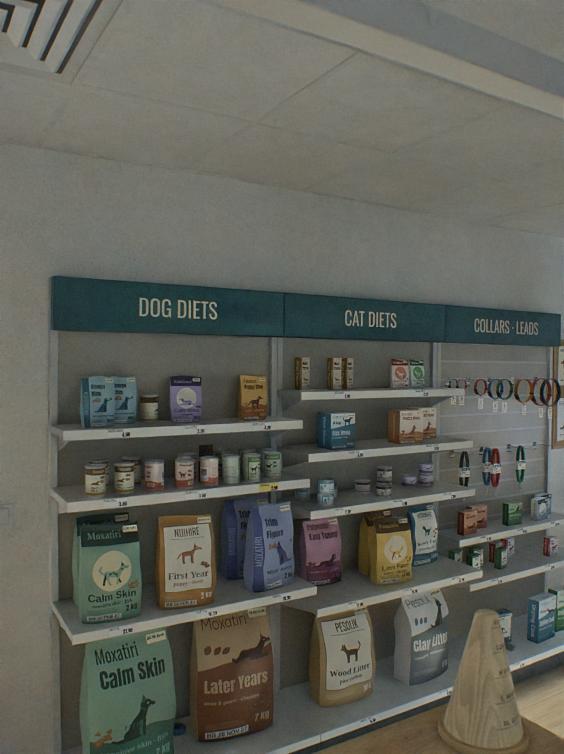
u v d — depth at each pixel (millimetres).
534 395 3864
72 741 2466
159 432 2380
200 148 2405
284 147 2388
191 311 2616
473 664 1443
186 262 2710
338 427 2838
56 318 2340
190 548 2373
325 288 3081
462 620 3582
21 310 2372
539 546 3879
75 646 2470
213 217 2770
